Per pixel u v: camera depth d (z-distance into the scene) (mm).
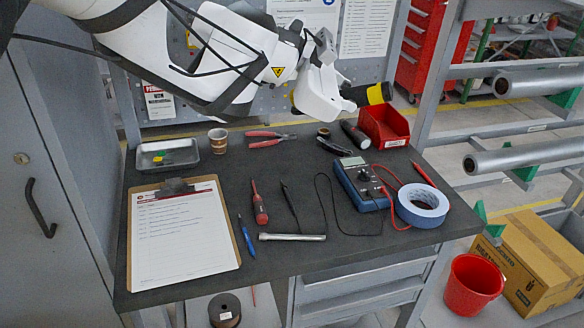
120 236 818
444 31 1156
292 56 639
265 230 855
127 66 405
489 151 1202
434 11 2810
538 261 1567
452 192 997
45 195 642
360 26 1075
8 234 666
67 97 663
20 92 530
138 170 972
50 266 740
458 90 3402
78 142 694
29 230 674
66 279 773
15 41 490
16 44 492
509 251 1638
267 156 1087
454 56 3120
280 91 1129
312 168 1051
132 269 746
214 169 1026
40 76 546
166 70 440
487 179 1677
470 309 1565
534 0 864
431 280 1074
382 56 1159
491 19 2919
